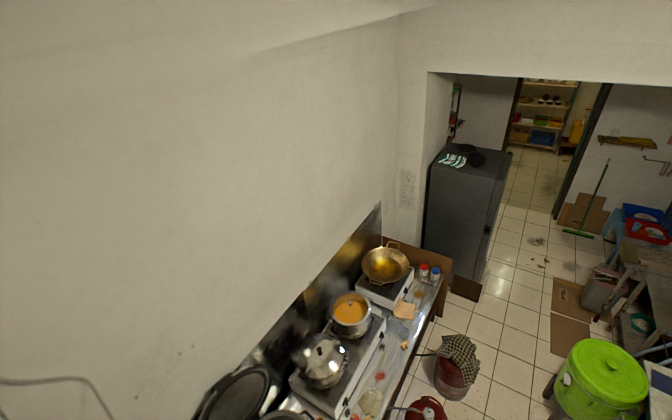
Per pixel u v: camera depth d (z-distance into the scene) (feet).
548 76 6.059
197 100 3.324
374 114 7.057
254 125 4.098
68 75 1.723
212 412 4.444
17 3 1.480
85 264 2.802
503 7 5.849
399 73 7.580
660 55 5.115
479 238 9.356
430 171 9.787
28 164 2.312
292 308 6.075
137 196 3.040
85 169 2.623
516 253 12.438
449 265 8.736
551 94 18.365
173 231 3.470
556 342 9.352
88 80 1.803
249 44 2.686
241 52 2.637
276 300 5.556
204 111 3.427
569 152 18.900
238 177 4.087
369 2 4.141
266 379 5.207
